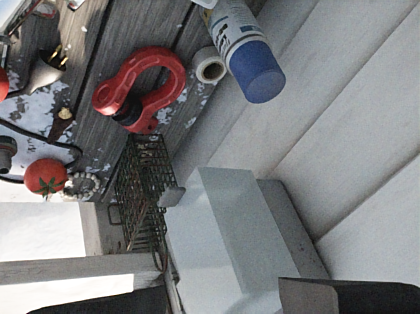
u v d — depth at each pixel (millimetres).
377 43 418
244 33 438
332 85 459
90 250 767
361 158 416
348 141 428
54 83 528
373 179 408
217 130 641
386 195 384
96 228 748
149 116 569
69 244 1337
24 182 608
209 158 663
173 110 626
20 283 601
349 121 427
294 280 177
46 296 654
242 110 596
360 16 431
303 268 418
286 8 525
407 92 379
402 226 373
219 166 621
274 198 470
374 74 405
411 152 379
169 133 663
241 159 580
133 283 715
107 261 679
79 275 644
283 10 529
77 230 1302
